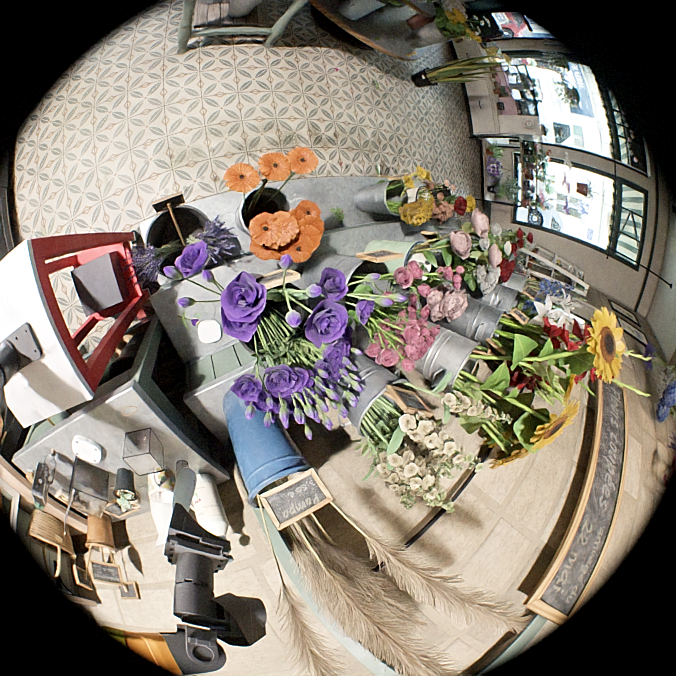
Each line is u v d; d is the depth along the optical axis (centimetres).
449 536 35.4
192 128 58.2
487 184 185.8
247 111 67.0
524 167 133.8
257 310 25.9
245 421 48.5
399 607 18.2
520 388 63.7
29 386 11.6
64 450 19.6
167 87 35.7
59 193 28.7
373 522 44.4
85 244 26.3
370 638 7.5
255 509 45.5
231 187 38.4
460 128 146.0
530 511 30.3
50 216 30.0
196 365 67.5
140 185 58.6
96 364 27.6
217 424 62.2
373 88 87.4
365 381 53.4
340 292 39.8
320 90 76.0
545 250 179.0
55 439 17.7
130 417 31.4
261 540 41.6
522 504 33.5
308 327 25.2
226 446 70.6
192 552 15.3
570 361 25.3
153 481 32.1
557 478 33.3
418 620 14.2
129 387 30.3
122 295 55.8
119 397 28.9
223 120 64.0
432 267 117.7
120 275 55.6
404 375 90.6
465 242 50.8
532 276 90.5
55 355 16.2
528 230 192.3
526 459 44.8
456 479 49.1
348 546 39.4
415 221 83.1
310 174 104.2
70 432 21.1
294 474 48.9
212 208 70.2
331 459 64.0
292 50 50.5
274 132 81.0
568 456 36.6
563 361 27.3
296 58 55.6
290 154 42.4
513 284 97.5
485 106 112.3
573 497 24.1
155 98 36.3
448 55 80.2
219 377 59.1
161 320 58.6
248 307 26.3
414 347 34.0
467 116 142.1
